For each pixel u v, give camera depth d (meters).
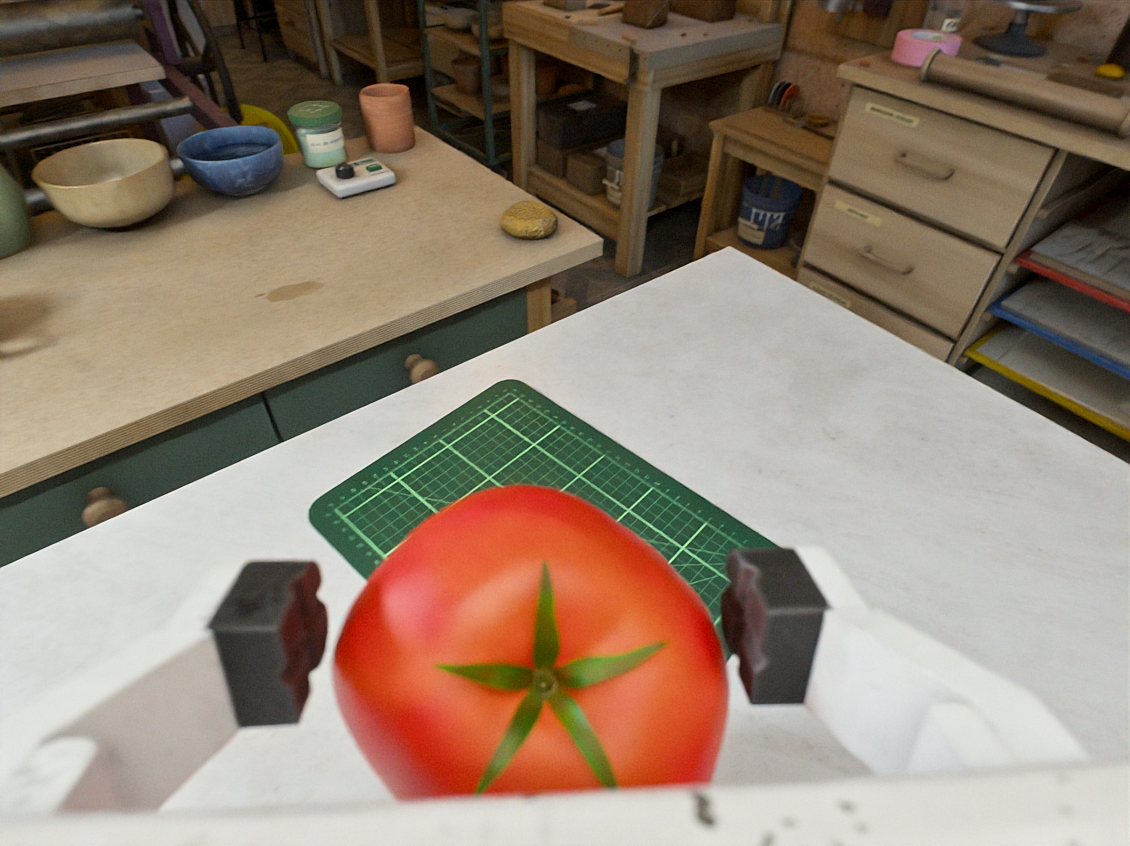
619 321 0.678
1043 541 0.487
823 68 2.148
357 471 0.519
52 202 0.774
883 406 0.593
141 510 0.484
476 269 0.787
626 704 0.087
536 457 0.531
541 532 0.096
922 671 0.077
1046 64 1.467
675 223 2.709
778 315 0.694
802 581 0.094
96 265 0.771
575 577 0.093
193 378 0.628
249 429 0.691
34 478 0.556
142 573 0.446
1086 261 1.301
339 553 0.459
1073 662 0.417
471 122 3.135
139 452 0.626
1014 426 0.579
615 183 2.306
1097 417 1.353
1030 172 1.235
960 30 1.800
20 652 0.402
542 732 0.086
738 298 0.716
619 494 0.505
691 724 0.089
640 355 0.637
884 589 0.454
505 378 0.606
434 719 0.085
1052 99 1.169
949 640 0.427
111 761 0.073
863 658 0.084
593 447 0.541
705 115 2.601
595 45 2.001
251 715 0.089
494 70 3.356
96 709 0.070
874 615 0.087
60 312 0.701
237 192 0.891
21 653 0.401
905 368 0.635
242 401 0.667
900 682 0.080
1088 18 1.573
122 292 0.732
